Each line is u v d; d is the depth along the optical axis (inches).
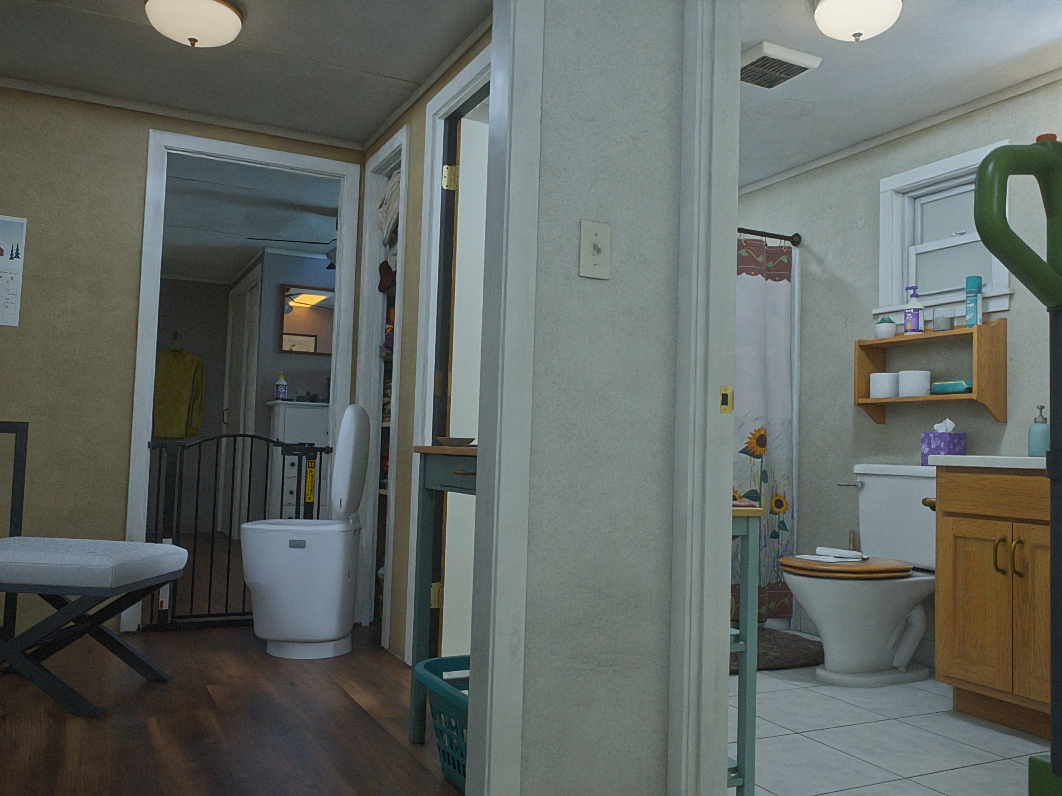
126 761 88.12
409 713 106.82
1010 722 108.56
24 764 86.48
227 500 298.80
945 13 111.76
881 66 127.37
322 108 150.02
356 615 157.20
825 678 127.62
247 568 133.76
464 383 131.47
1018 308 129.85
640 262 73.29
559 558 68.89
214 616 151.59
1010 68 126.72
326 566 132.66
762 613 159.17
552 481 68.88
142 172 149.33
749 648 81.42
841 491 157.97
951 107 141.30
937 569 114.96
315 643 132.67
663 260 74.31
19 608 138.99
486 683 66.10
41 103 143.06
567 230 70.34
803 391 167.64
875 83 133.18
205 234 245.06
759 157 167.76
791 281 170.42
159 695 111.04
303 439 247.86
